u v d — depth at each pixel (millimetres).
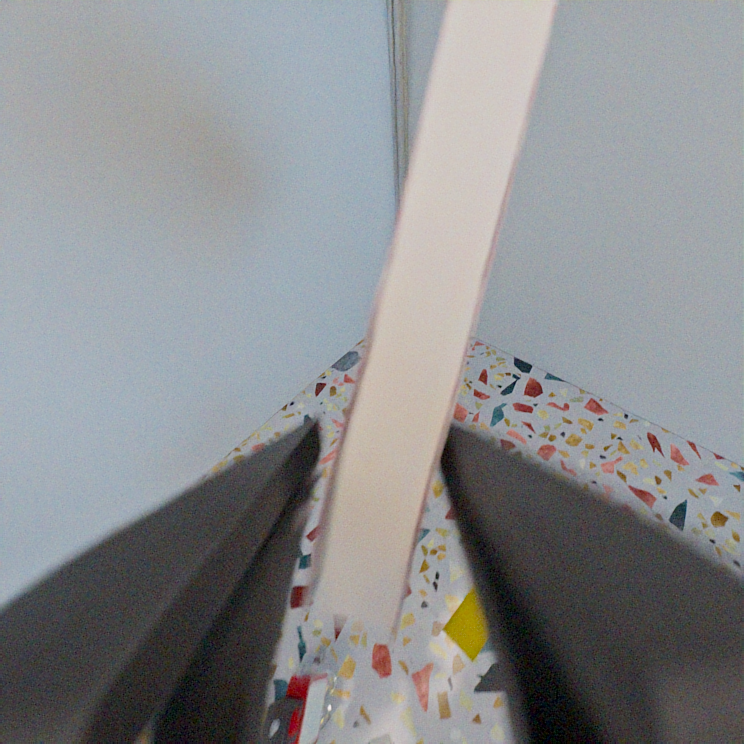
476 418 670
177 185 390
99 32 293
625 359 586
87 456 466
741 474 561
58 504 469
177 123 363
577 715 54
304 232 552
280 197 491
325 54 441
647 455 595
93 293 381
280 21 387
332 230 593
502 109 67
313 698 350
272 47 394
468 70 67
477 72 67
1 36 259
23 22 263
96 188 340
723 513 529
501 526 53
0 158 287
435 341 74
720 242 411
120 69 313
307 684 334
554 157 469
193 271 451
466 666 449
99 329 403
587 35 376
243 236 479
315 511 590
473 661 451
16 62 270
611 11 354
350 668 459
